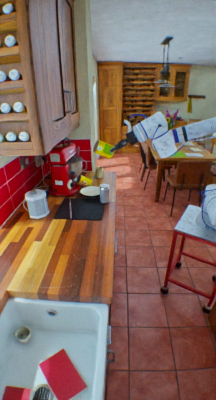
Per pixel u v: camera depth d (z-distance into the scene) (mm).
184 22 1999
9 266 868
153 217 2832
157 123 1025
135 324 1497
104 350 601
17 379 648
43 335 815
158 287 1800
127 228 2613
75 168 1527
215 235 1326
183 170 2522
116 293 1759
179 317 1529
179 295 1714
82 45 1453
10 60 786
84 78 1566
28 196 1148
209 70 5197
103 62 4979
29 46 706
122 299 1702
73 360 726
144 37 2704
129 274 1946
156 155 2920
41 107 850
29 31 683
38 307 769
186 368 1186
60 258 913
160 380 1134
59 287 772
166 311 1584
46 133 922
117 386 1115
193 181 2602
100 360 572
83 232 1083
